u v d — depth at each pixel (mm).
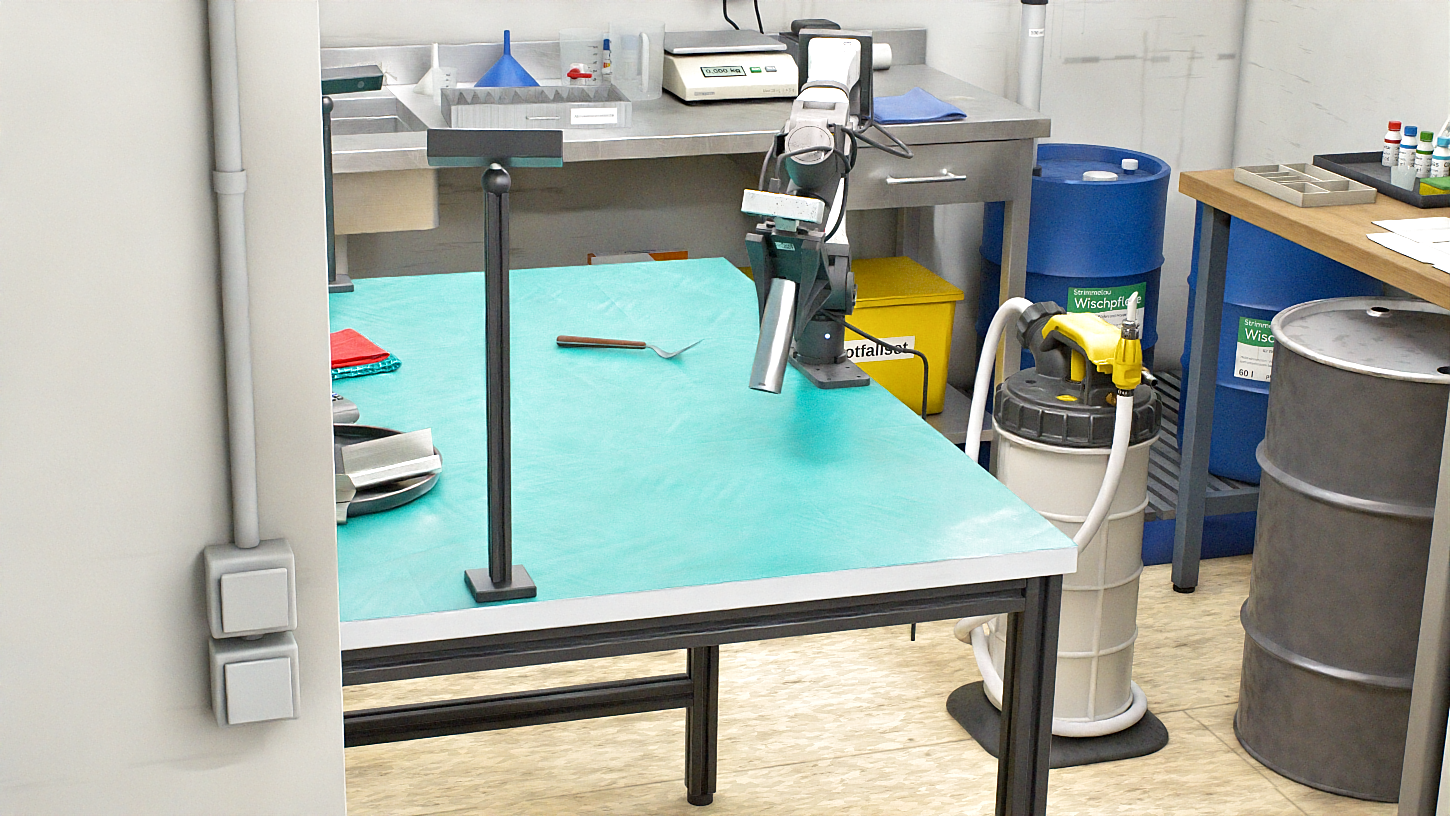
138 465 1834
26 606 1840
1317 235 3984
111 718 1892
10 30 1703
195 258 1799
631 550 2368
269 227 1810
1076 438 3766
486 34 4880
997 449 4871
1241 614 3989
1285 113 5318
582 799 3755
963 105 4744
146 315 1800
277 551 1860
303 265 1828
